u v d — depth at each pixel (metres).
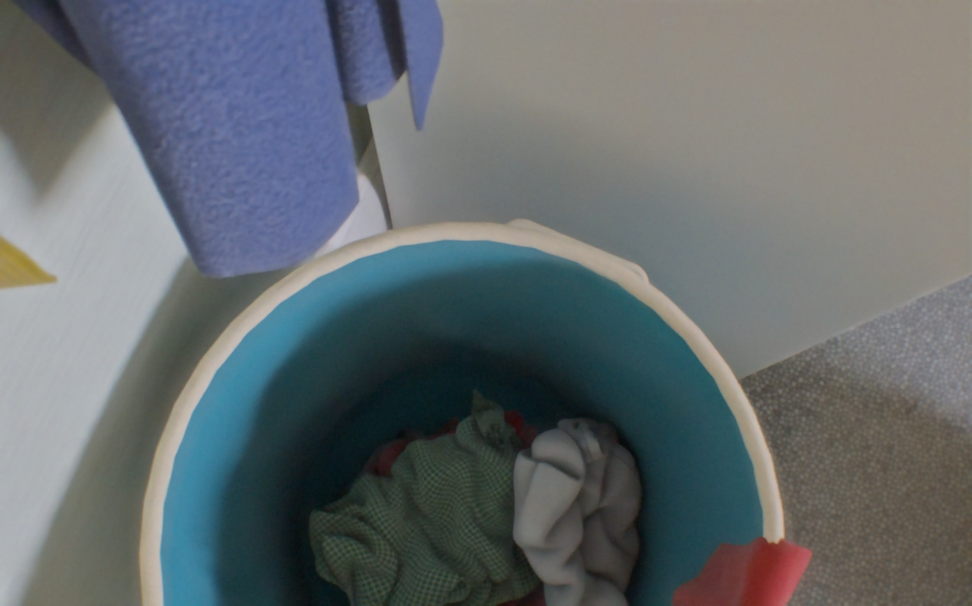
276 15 0.254
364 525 0.755
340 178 0.363
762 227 0.646
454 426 0.859
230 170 0.304
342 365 0.816
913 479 1.064
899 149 0.486
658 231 0.734
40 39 0.361
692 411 0.625
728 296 0.809
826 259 0.652
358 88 0.347
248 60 0.260
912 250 0.586
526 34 0.533
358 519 0.767
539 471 0.734
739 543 0.582
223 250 0.361
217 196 0.319
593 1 0.475
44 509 0.538
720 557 0.606
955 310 1.107
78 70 0.394
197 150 0.288
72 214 0.437
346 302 0.659
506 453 0.772
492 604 0.802
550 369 0.927
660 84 0.524
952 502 1.059
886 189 0.529
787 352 0.888
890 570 1.042
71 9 0.231
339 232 0.917
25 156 0.383
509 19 0.526
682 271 0.797
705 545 0.667
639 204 0.699
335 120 0.326
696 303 0.863
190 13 0.230
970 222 0.525
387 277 0.621
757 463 0.546
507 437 0.784
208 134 0.280
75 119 0.407
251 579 0.734
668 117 0.555
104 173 0.450
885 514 1.055
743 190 0.605
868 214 0.565
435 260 0.604
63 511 0.566
